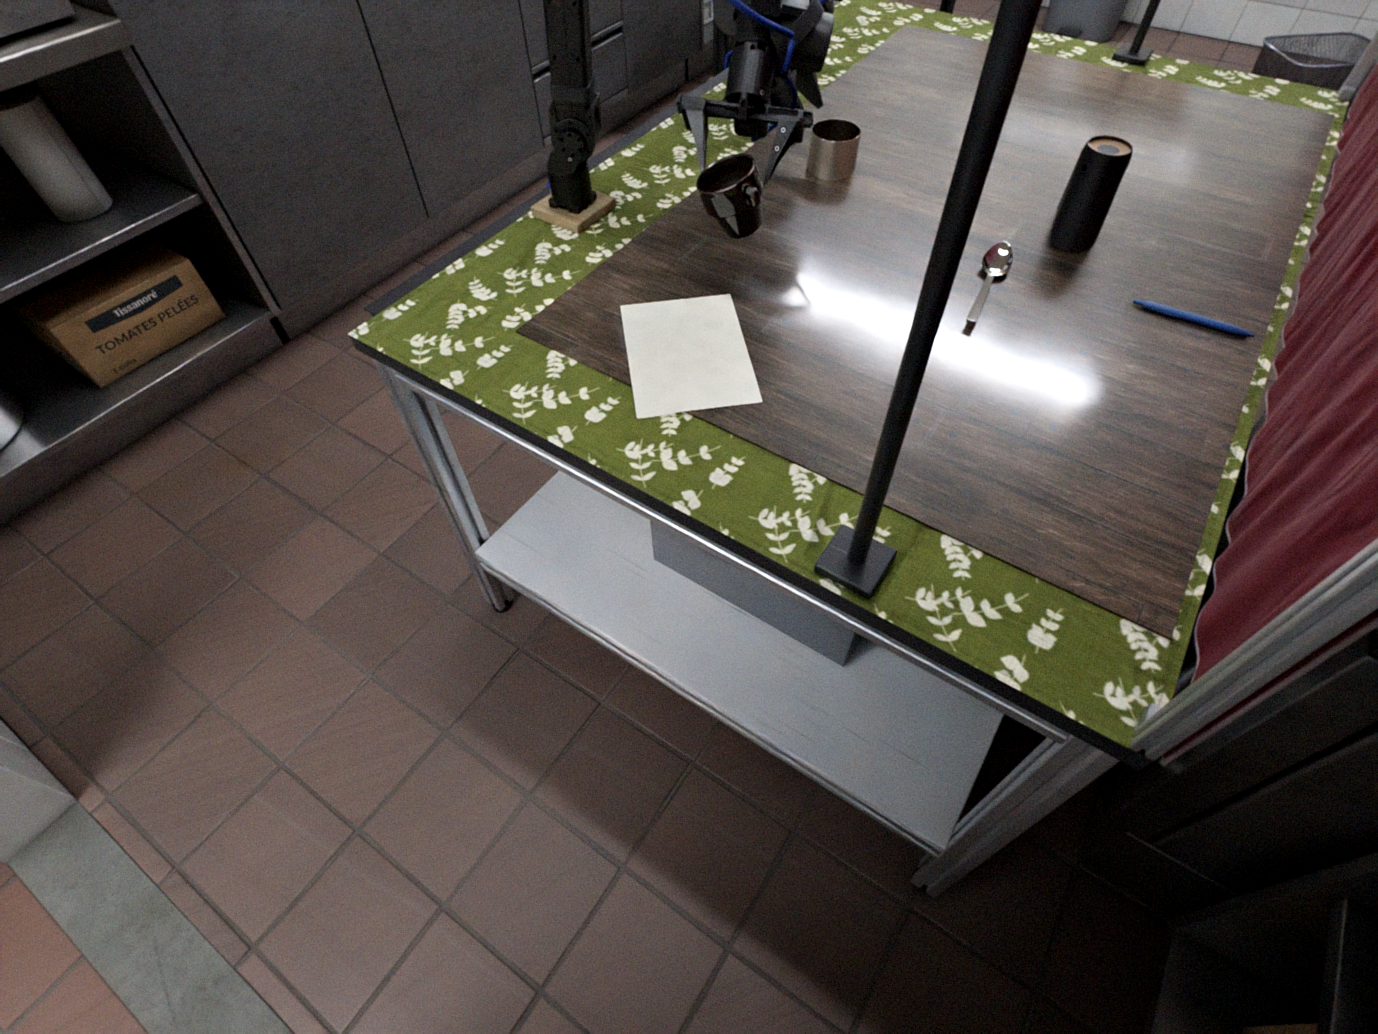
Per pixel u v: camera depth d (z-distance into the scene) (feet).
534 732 4.356
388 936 3.714
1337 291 2.553
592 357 2.932
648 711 4.425
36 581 5.078
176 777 4.228
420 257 7.442
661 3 8.458
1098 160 3.076
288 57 5.381
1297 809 2.509
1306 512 1.829
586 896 3.812
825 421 2.691
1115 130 4.034
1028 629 2.162
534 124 7.648
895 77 4.501
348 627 4.817
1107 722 1.985
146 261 5.616
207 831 4.042
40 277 4.776
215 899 3.832
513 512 5.388
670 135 4.105
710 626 3.919
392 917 3.767
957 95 4.334
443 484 3.755
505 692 4.515
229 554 5.197
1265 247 3.325
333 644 4.744
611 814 4.062
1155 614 2.175
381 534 5.280
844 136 3.797
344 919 3.764
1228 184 3.666
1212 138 3.959
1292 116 4.099
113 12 4.467
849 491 2.497
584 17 2.904
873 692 3.674
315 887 3.859
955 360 2.887
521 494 5.494
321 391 6.230
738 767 4.210
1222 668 1.624
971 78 4.475
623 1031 3.457
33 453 5.152
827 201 3.630
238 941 3.711
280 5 5.190
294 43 5.374
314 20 5.420
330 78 5.699
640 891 3.824
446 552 5.176
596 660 4.641
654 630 3.909
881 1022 3.462
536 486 5.540
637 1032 3.453
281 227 5.889
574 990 3.560
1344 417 1.926
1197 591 2.233
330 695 4.526
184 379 6.007
